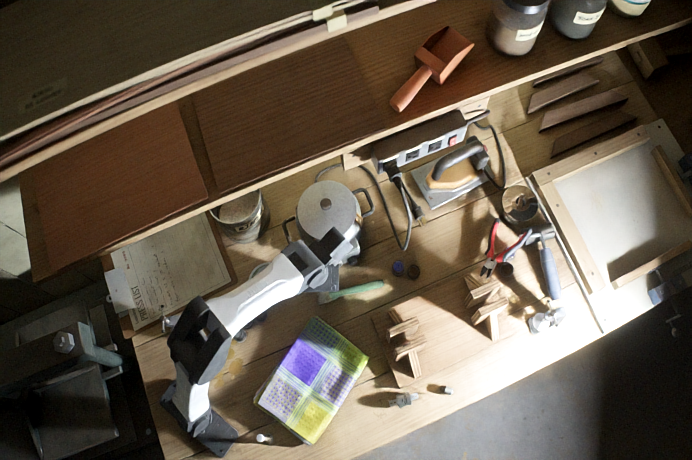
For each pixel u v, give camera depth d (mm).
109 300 1311
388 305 1287
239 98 958
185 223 1366
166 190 905
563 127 1423
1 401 1192
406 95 935
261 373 1246
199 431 1129
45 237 887
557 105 1445
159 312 1294
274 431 1203
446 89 971
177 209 893
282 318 1286
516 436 2018
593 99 1428
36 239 908
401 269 1279
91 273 1535
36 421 1204
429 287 1297
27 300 1501
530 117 1435
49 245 882
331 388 1219
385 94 972
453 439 2026
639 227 1306
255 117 944
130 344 1369
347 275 1314
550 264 1260
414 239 1337
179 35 605
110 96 601
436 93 969
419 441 2029
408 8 681
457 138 1004
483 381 1222
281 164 912
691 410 2009
